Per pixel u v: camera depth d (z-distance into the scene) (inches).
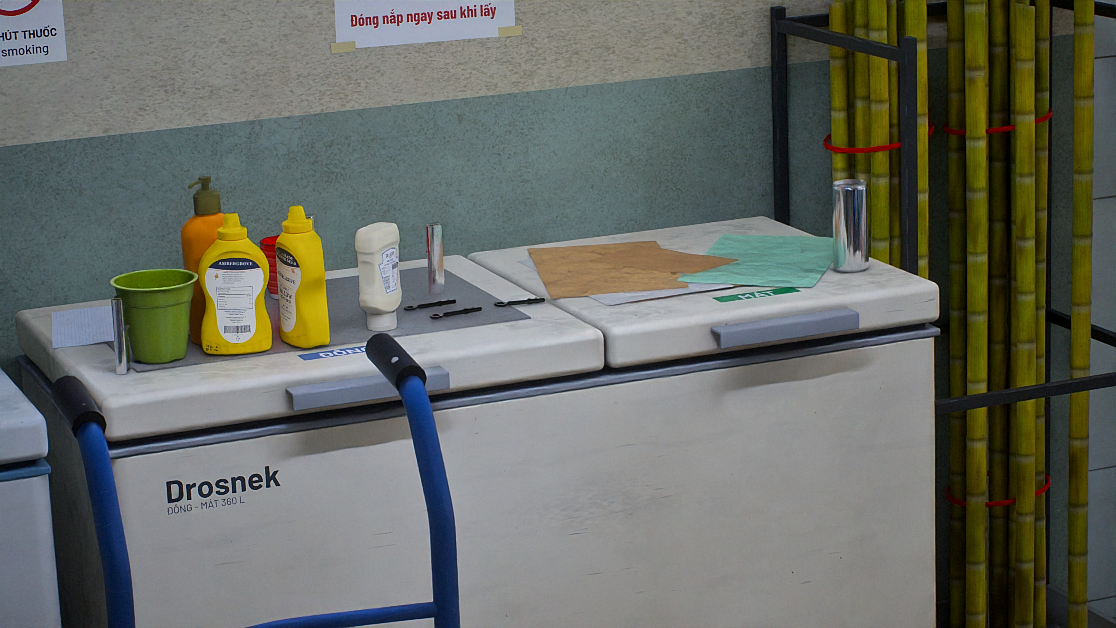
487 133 171.88
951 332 184.10
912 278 157.73
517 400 147.84
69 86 160.99
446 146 171.00
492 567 149.39
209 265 144.76
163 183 164.44
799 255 164.46
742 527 154.99
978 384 173.19
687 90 176.64
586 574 151.74
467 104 170.95
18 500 139.85
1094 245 191.39
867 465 157.35
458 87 170.48
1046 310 189.23
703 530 154.04
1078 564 179.50
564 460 149.71
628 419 150.71
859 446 156.87
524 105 172.46
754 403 153.59
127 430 139.50
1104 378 172.16
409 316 153.01
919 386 157.58
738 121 178.54
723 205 179.42
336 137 168.07
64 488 151.18
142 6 161.67
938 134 184.60
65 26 160.15
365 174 169.31
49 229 162.33
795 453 155.31
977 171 169.89
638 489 151.88
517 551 149.77
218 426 142.20
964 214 182.12
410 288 159.67
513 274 162.81
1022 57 170.37
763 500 155.15
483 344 146.75
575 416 149.40
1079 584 179.83
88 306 158.93
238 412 141.62
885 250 175.45
